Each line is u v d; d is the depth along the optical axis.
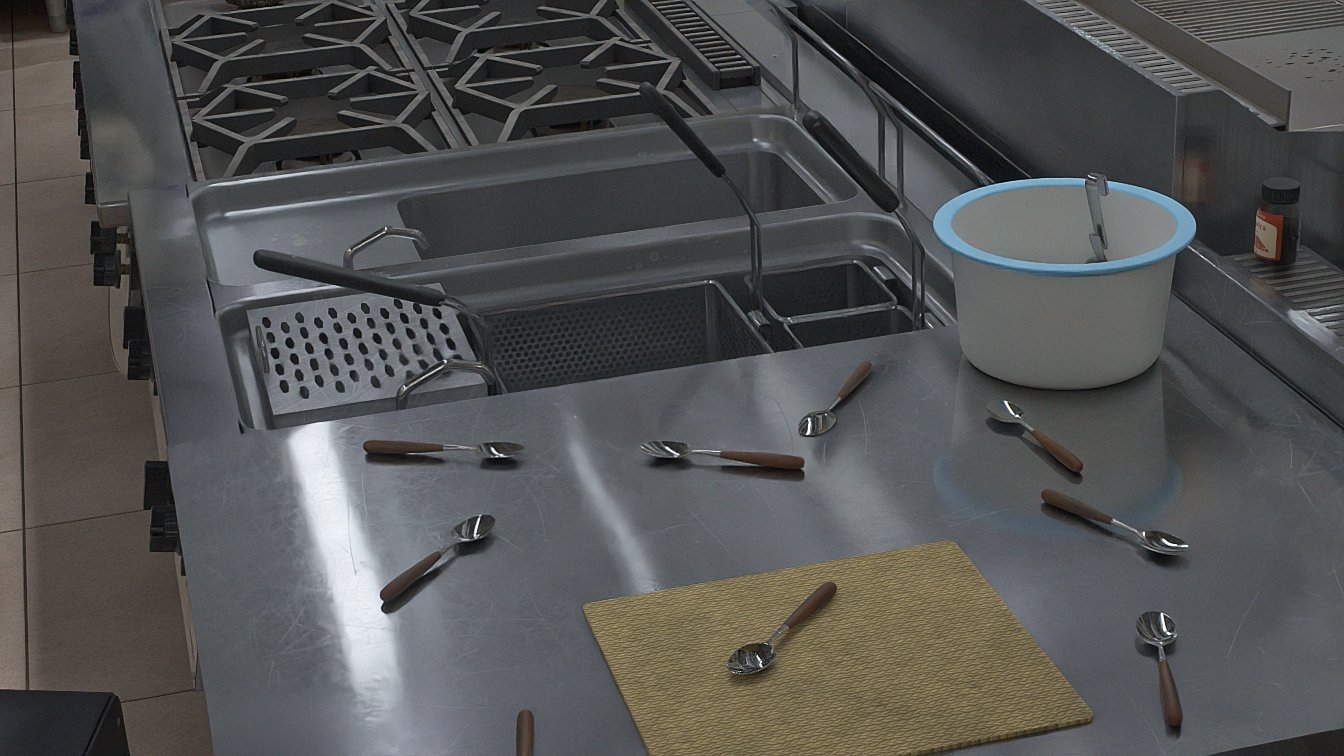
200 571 1.962
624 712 1.732
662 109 2.471
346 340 2.453
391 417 2.224
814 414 2.164
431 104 3.170
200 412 2.291
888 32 3.171
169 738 3.366
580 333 2.653
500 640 1.836
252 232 2.861
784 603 1.861
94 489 4.114
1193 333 2.316
